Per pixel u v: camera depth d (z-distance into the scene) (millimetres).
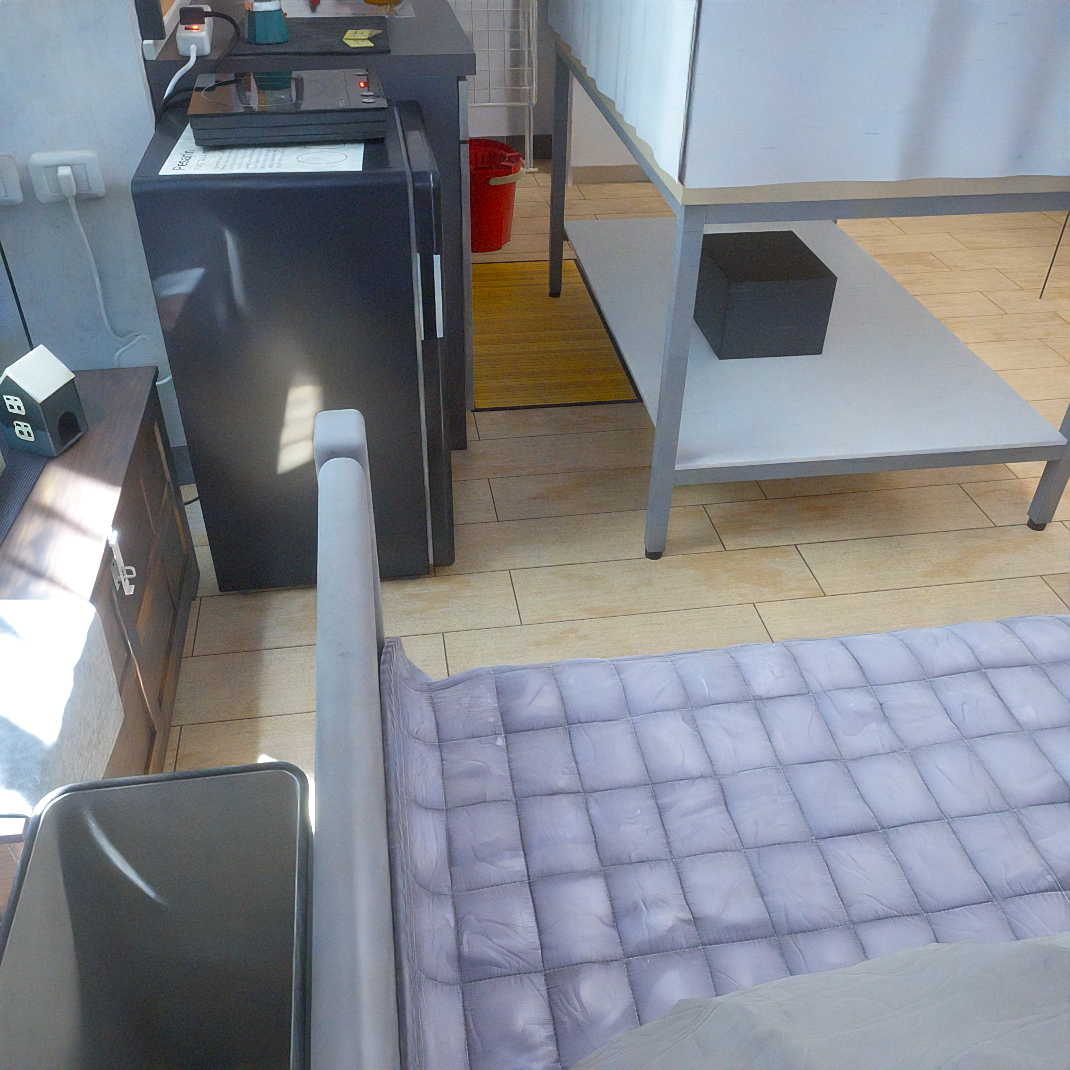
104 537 1356
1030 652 1037
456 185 2033
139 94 1804
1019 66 1551
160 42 1879
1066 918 800
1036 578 2040
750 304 2219
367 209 1544
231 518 1840
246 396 1699
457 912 796
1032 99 1588
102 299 1936
